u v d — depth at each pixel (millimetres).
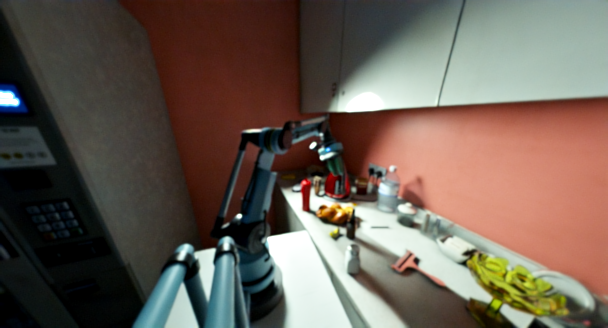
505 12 349
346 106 875
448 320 445
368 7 669
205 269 545
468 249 612
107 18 622
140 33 855
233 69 1221
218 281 137
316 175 1363
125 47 711
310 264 573
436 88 483
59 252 472
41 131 392
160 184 858
